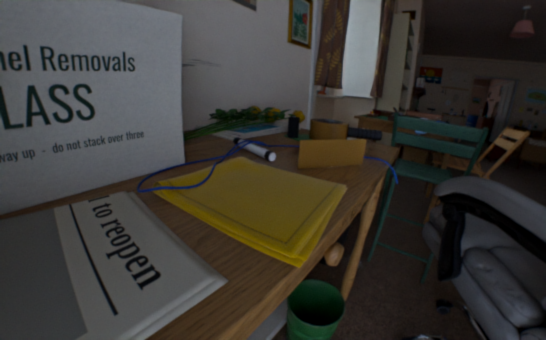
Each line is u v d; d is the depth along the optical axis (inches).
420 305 32.03
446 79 217.36
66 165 8.28
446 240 19.90
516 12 89.62
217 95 28.22
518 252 16.02
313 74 45.10
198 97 26.00
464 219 18.36
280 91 38.61
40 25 6.30
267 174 12.52
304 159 14.06
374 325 29.26
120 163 10.41
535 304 11.74
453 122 223.01
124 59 9.27
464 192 16.41
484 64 188.43
